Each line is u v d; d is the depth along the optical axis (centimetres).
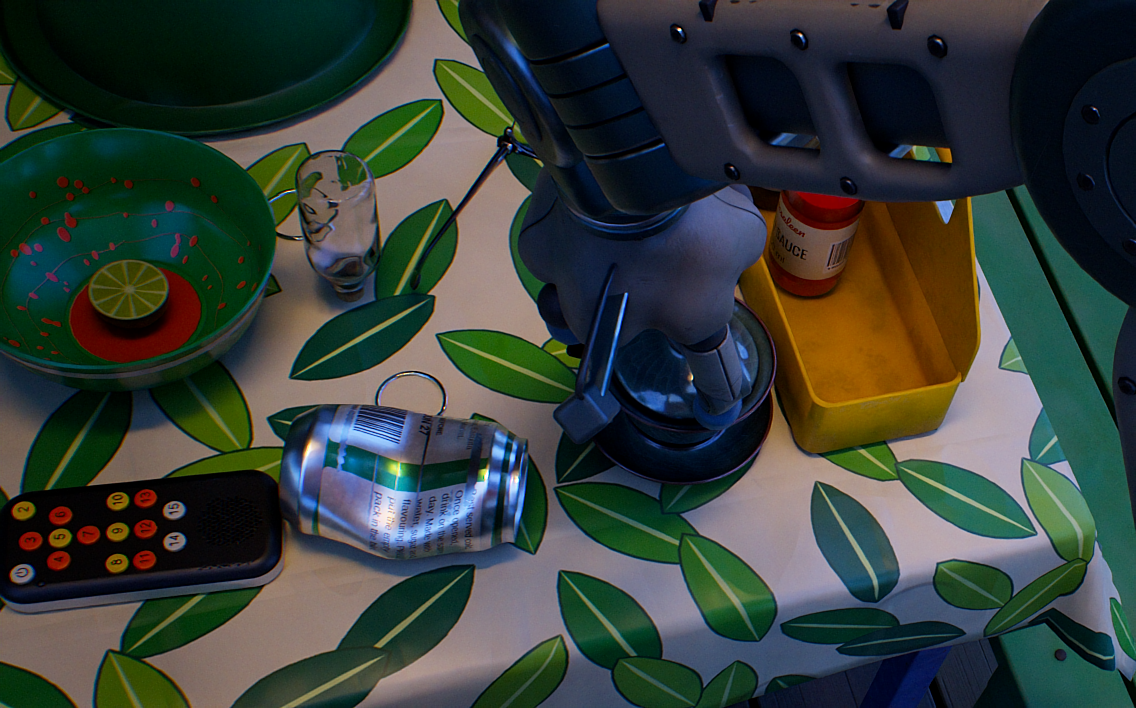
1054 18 32.4
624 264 63.9
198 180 83.1
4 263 79.5
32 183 80.0
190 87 89.9
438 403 84.5
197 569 74.4
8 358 79.9
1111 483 129.3
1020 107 34.4
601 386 63.0
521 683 78.8
